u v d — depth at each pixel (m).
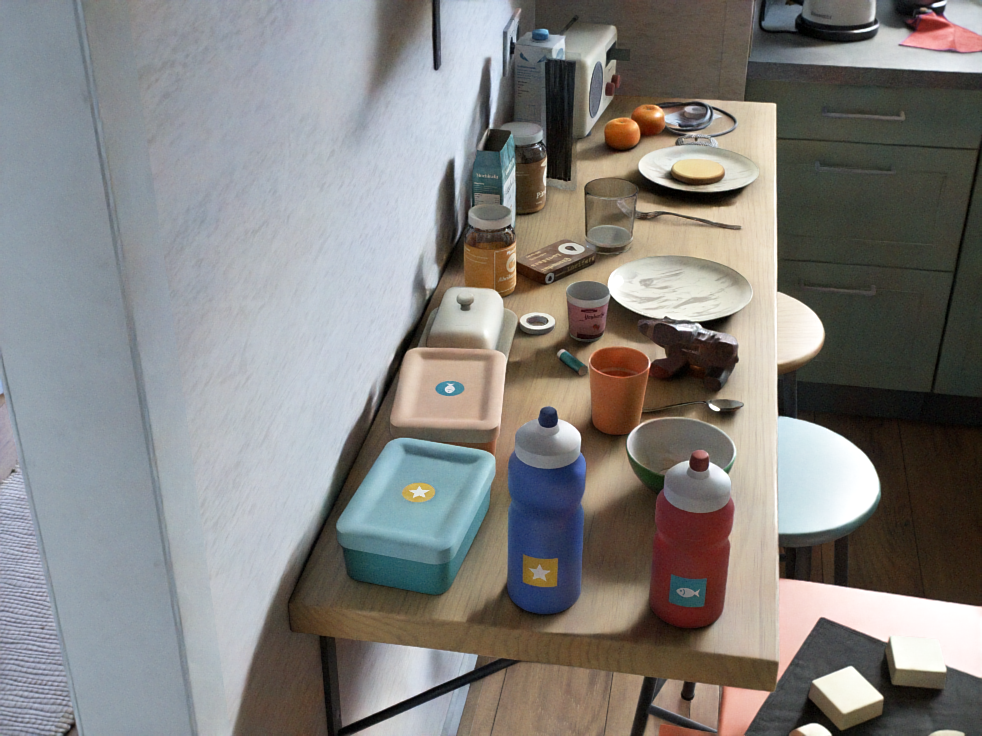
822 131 2.890
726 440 1.467
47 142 0.842
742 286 1.861
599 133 2.416
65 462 0.975
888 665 1.605
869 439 3.211
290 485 1.300
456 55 1.907
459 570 1.356
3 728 2.401
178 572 1.021
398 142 1.610
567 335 1.775
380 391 1.633
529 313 1.810
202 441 1.057
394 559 1.308
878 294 3.059
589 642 1.270
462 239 2.032
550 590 1.279
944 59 2.803
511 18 2.339
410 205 1.703
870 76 2.773
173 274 0.969
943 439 3.211
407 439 1.445
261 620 1.249
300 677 1.398
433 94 1.779
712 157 2.287
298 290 1.269
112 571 1.022
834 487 1.943
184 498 1.019
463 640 1.298
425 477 1.391
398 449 1.430
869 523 2.927
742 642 1.265
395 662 1.869
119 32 0.842
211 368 1.061
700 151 2.299
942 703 1.554
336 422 1.446
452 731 2.345
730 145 2.363
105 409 0.943
